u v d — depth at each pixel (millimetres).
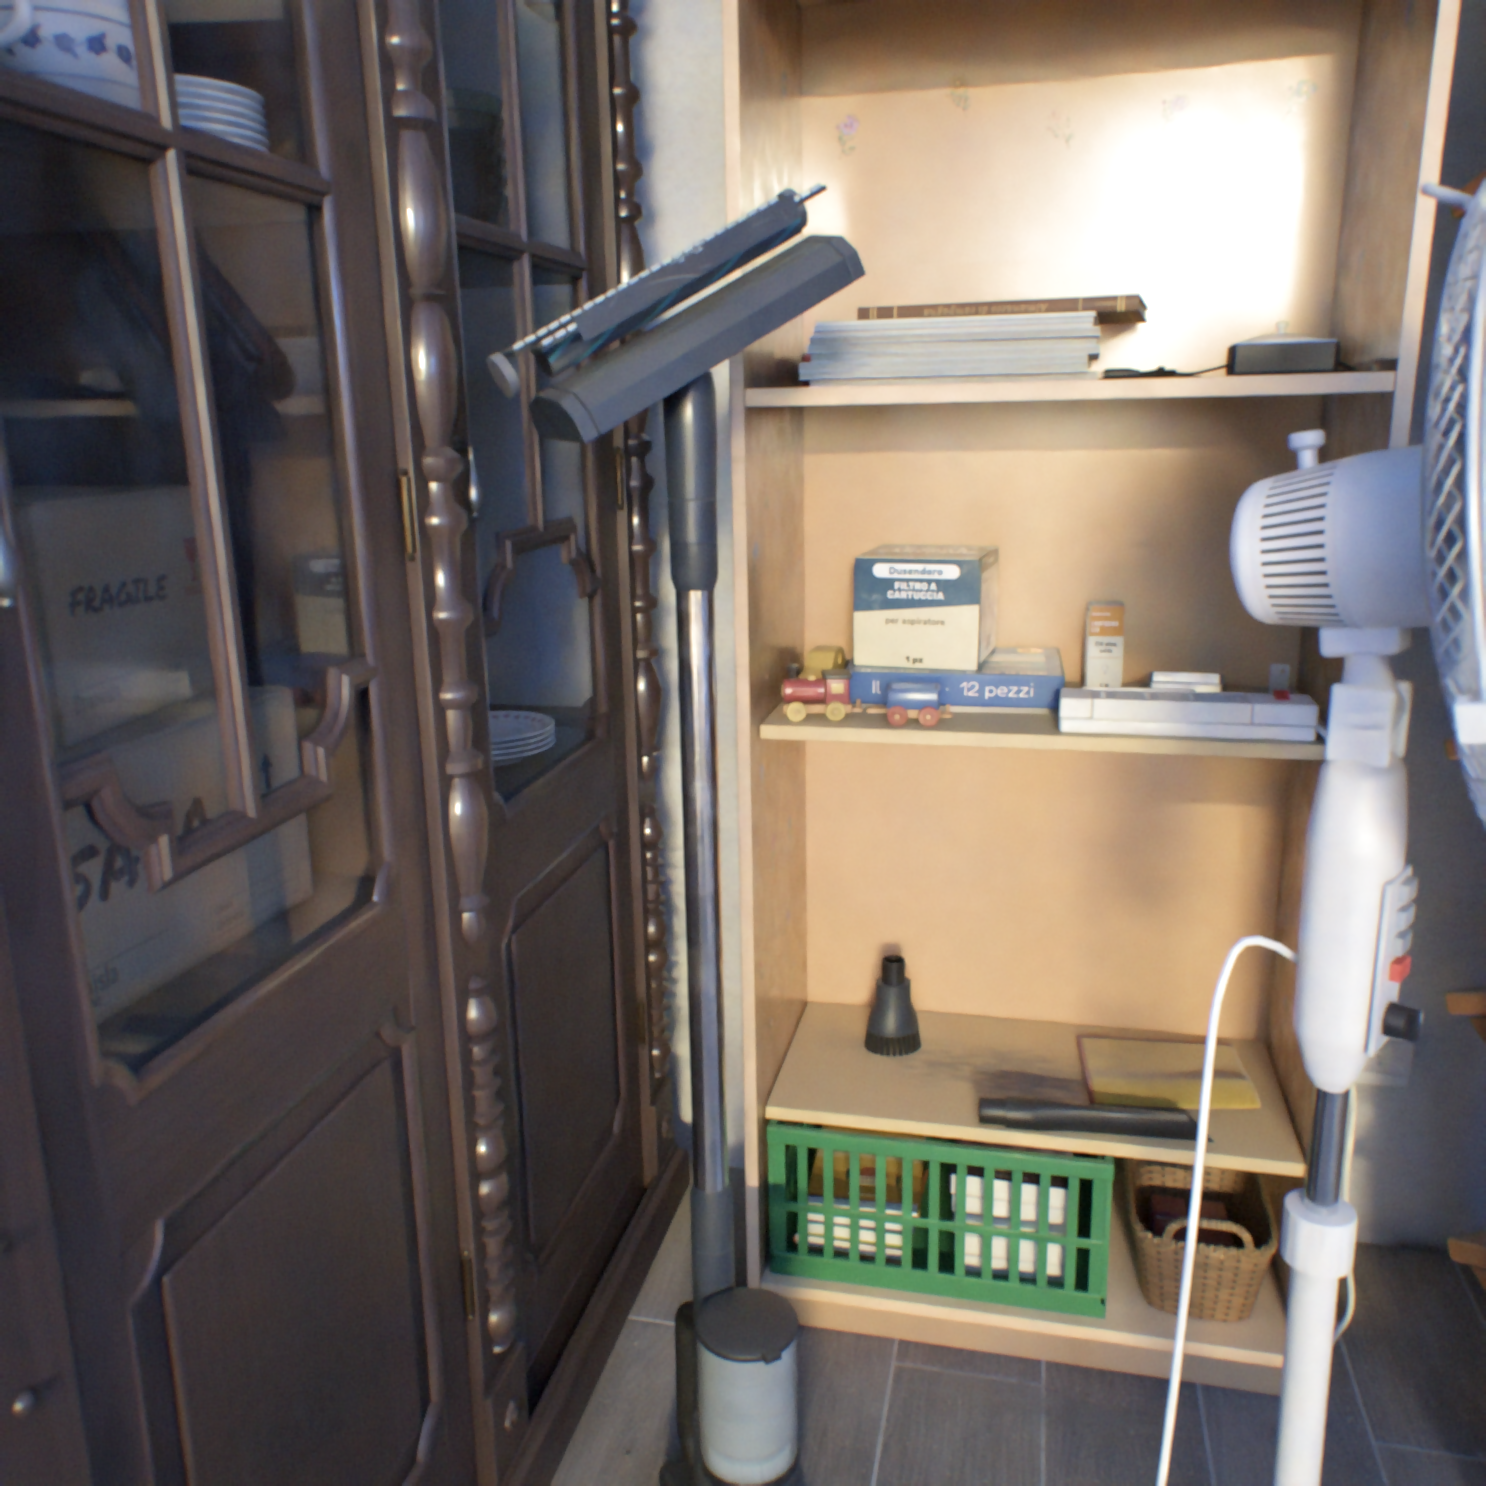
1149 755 1652
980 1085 1604
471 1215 1170
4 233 1059
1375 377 1196
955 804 1725
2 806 639
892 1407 1488
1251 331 1509
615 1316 1519
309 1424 944
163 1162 769
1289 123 1451
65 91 672
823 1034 1740
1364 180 1355
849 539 1671
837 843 1776
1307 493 830
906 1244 1549
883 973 1675
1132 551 1597
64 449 1103
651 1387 1525
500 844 1228
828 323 1339
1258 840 1648
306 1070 915
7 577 611
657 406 1702
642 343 981
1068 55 1483
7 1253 640
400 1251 1069
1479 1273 1334
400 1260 1069
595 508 1463
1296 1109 1500
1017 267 1548
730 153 1272
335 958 946
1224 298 1507
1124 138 1490
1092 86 1485
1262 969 1687
